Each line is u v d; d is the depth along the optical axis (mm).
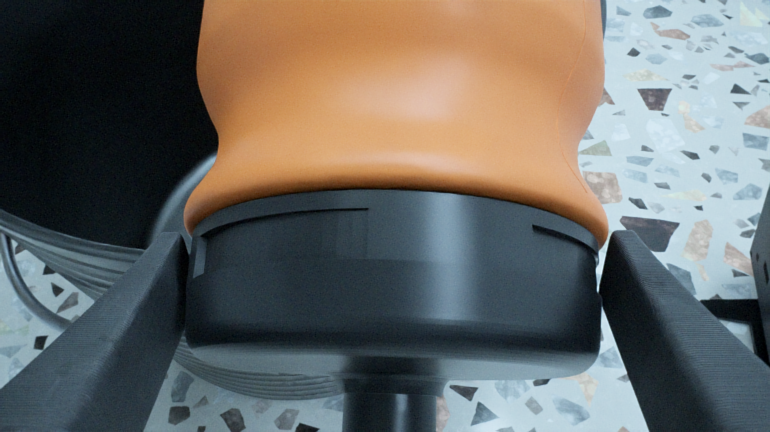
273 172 79
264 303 77
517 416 395
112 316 84
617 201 501
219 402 403
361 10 83
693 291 449
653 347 83
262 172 80
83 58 405
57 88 386
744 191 506
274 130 86
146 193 476
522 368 85
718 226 485
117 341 81
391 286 73
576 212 86
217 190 85
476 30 84
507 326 75
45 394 72
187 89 484
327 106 84
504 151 81
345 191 77
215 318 82
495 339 75
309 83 86
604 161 528
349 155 76
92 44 409
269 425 393
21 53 359
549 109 92
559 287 81
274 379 341
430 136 79
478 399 402
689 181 513
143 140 466
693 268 461
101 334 81
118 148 443
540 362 80
